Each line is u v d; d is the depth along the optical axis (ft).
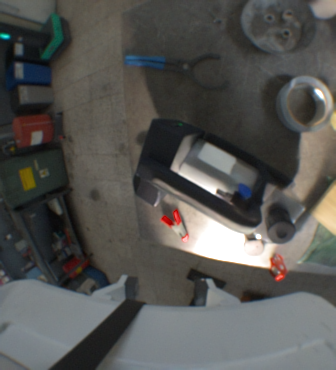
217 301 0.305
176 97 1.178
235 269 4.695
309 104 0.756
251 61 0.833
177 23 0.915
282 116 0.817
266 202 0.770
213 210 0.627
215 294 0.314
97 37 3.869
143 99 1.304
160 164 0.721
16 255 5.992
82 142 5.774
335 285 3.081
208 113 1.121
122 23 1.076
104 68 4.221
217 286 5.188
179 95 1.162
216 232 1.450
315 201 0.939
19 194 4.932
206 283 0.364
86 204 7.073
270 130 0.959
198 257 5.202
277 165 1.016
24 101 4.611
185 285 6.072
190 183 0.665
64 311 0.193
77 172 6.563
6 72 4.220
